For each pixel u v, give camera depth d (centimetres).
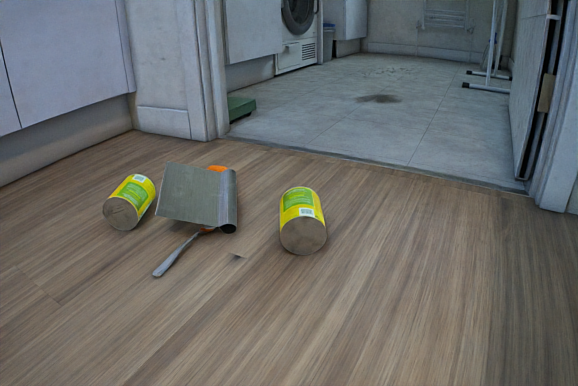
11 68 77.2
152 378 38.2
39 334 42.8
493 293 48.4
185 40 95.9
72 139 105.6
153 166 94.4
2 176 86.6
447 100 154.4
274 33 185.5
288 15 197.3
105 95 106.5
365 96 159.1
